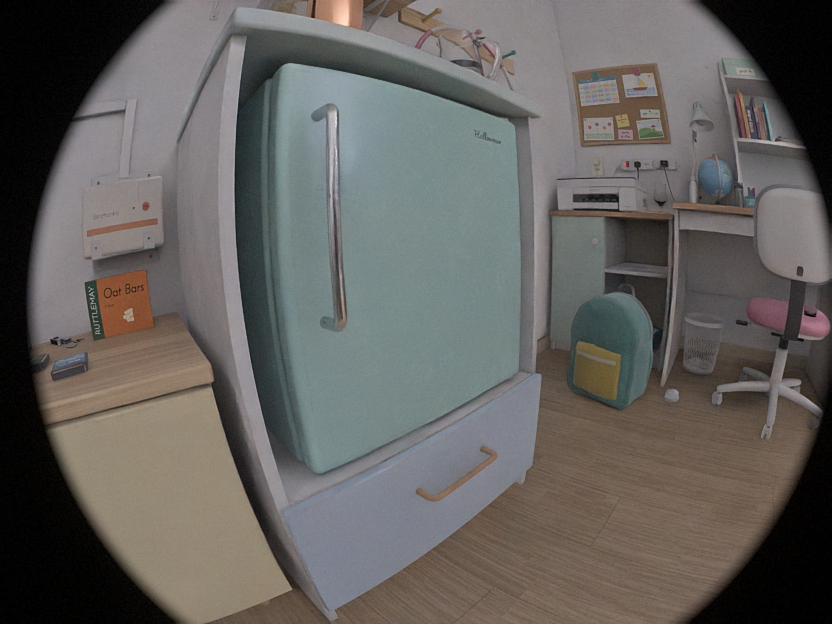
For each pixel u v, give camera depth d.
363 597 0.496
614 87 1.601
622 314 1.089
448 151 0.498
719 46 1.050
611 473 0.810
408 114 0.435
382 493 0.461
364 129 0.392
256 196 0.382
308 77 0.326
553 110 1.687
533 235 0.700
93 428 0.223
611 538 0.586
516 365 0.705
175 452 0.297
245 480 0.496
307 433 0.394
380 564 0.474
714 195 1.245
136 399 0.268
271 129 0.332
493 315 0.624
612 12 1.426
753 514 0.479
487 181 0.570
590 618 0.397
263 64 0.341
